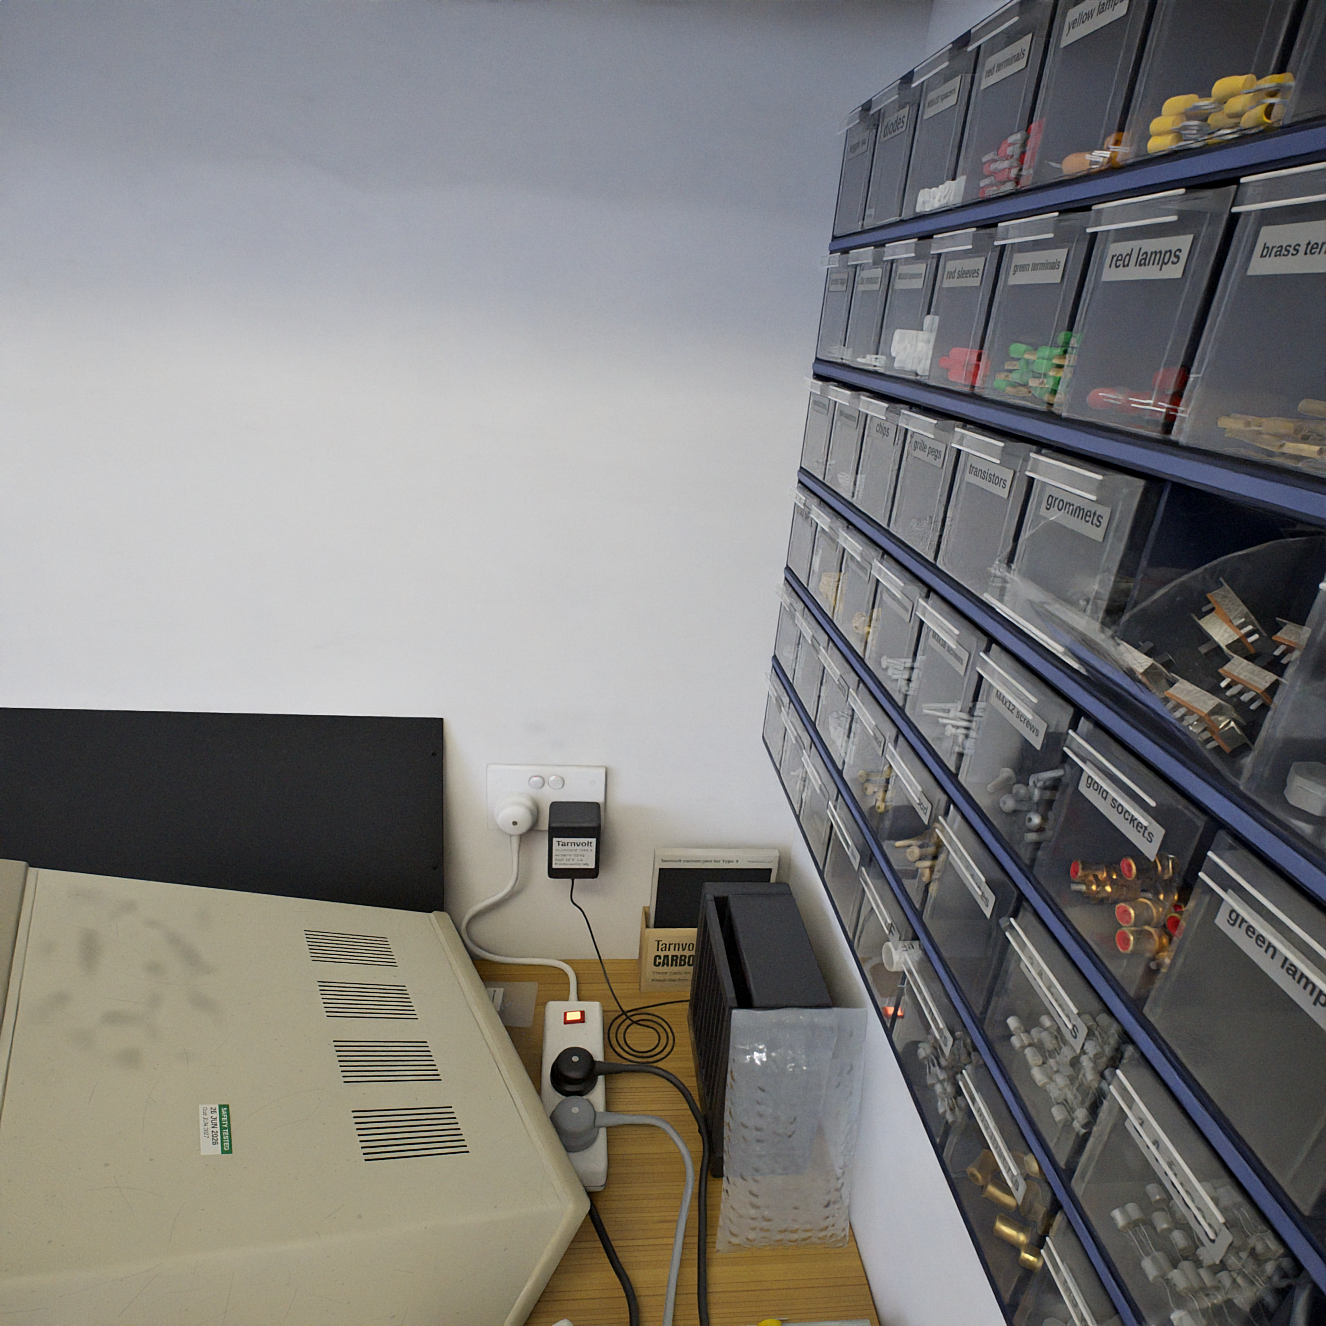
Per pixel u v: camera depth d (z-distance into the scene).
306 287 0.614
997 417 0.336
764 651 0.770
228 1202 0.422
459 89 0.572
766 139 0.600
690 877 0.834
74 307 0.607
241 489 0.670
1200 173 0.230
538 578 0.722
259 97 0.564
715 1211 0.660
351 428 0.658
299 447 0.660
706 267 0.631
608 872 0.861
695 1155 0.703
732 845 0.860
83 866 0.764
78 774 0.746
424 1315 0.494
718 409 0.676
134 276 0.602
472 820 0.820
